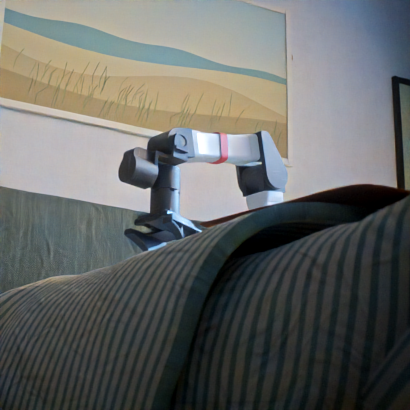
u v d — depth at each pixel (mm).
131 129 3128
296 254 975
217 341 1014
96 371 1154
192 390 1027
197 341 1053
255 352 944
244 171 2083
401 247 815
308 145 3458
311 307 899
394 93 3701
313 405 841
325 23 3661
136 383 1055
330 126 3529
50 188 2969
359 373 808
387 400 640
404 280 801
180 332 1019
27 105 2989
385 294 817
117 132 3126
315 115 3511
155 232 1884
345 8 3732
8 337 1439
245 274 1045
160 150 1921
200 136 1958
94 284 1308
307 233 1122
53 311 1361
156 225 1849
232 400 950
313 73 3563
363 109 3627
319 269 912
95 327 1198
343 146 3531
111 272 1283
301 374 877
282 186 2036
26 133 2984
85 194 3015
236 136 2023
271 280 979
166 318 1049
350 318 844
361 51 3706
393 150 3639
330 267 897
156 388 1012
